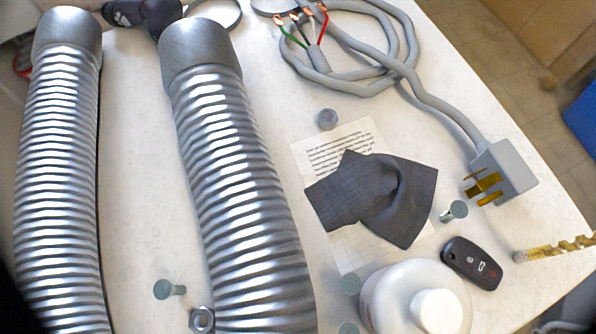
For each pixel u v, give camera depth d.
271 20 0.552
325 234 0.358
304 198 0.382
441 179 0.390
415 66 0.489
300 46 0.517
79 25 0.438
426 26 0.537
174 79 0.371
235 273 0.255
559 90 1.643
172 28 0.399
